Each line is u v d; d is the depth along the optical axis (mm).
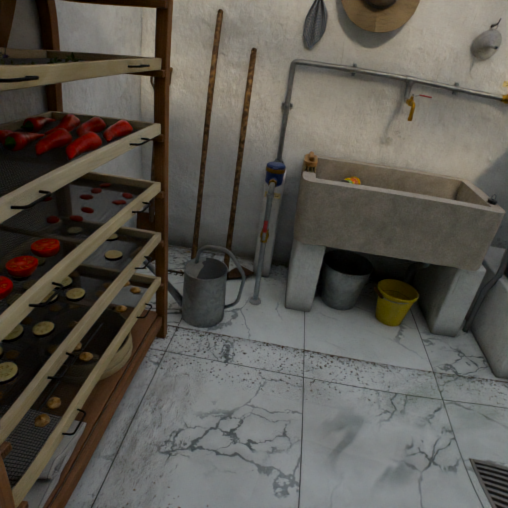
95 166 862
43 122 1099
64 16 1250
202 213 2306
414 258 1698
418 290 2192
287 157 2078
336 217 1654
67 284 1090
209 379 1505
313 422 1381
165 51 1129
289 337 1782
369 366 1673
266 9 1758
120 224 1051
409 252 1687
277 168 1765
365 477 1200
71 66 692
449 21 1669
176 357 1588
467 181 1933
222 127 2050
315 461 1240
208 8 1788
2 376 769
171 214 2338
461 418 1450
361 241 1694
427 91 1828
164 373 1504
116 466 1138
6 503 695
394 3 1620
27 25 1095
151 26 1858
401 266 2289
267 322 1860
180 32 1856
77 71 716
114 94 1738
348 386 1556
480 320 1903
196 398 1417
